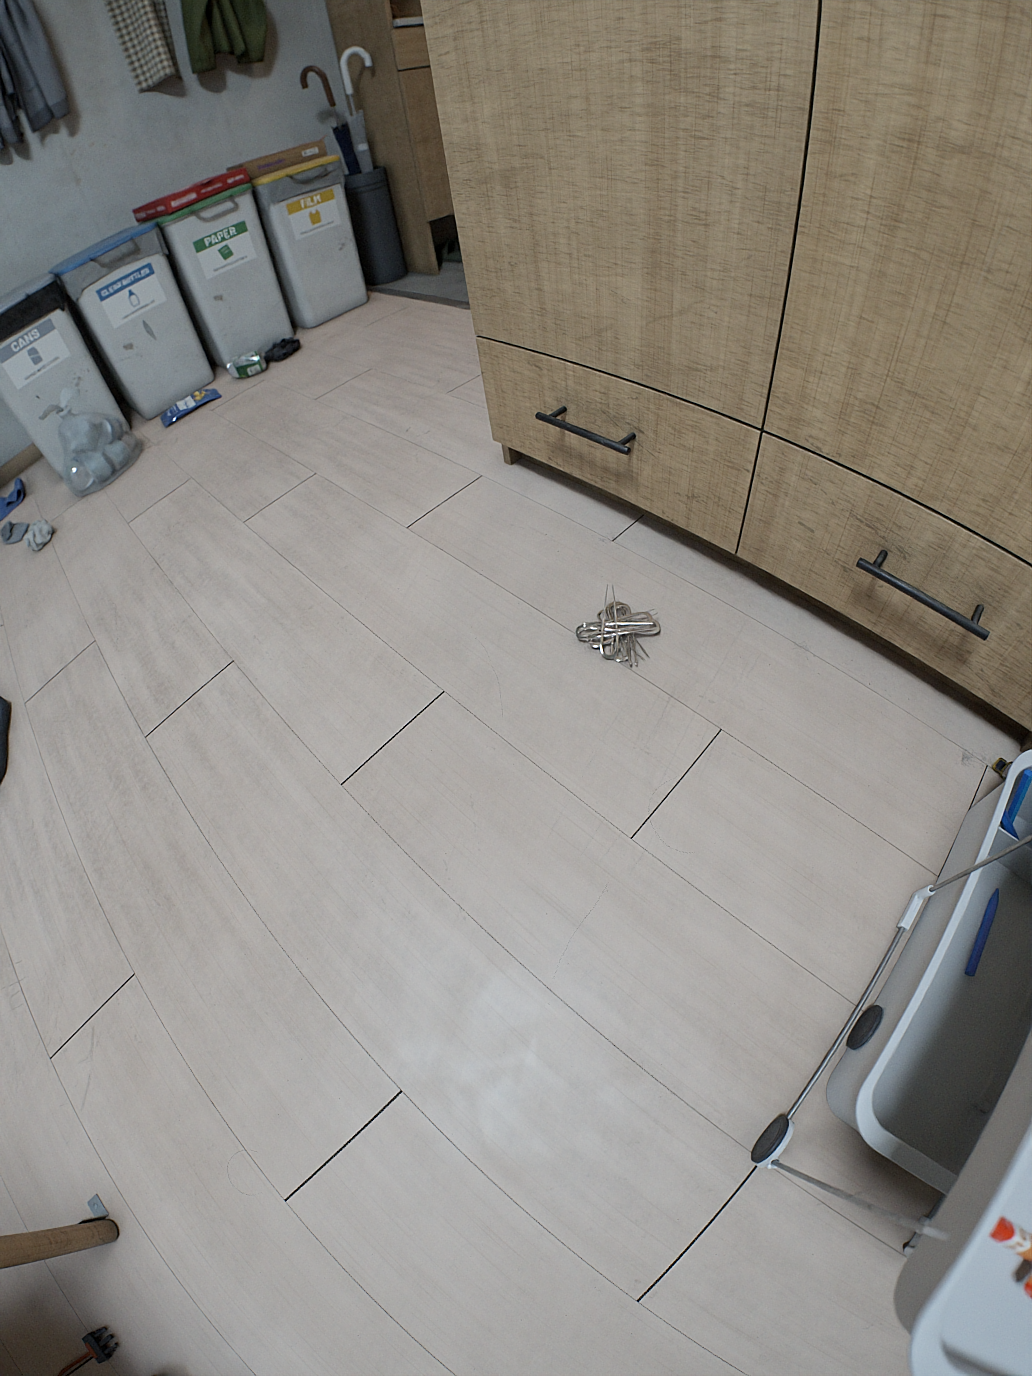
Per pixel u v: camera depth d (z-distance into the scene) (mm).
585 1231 410
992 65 211
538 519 947
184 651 849
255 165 1179
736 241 466
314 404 1282
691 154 421
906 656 734
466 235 674
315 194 1322
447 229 2053
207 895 620
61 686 834
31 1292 314
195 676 816
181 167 1207
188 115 1105
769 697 723
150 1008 540
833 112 316
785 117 343
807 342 498
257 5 928
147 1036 521
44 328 1006
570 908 595
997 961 499
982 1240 147
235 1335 333
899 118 288
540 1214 422
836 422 539
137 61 872
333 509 1016
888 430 502
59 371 1103
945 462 479
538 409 851
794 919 566
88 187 1045
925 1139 413
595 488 971
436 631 825
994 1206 154
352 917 601
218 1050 516
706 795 656
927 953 461
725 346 565
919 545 563
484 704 749
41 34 584
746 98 348
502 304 734
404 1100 490
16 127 753
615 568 869
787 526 684
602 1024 525
